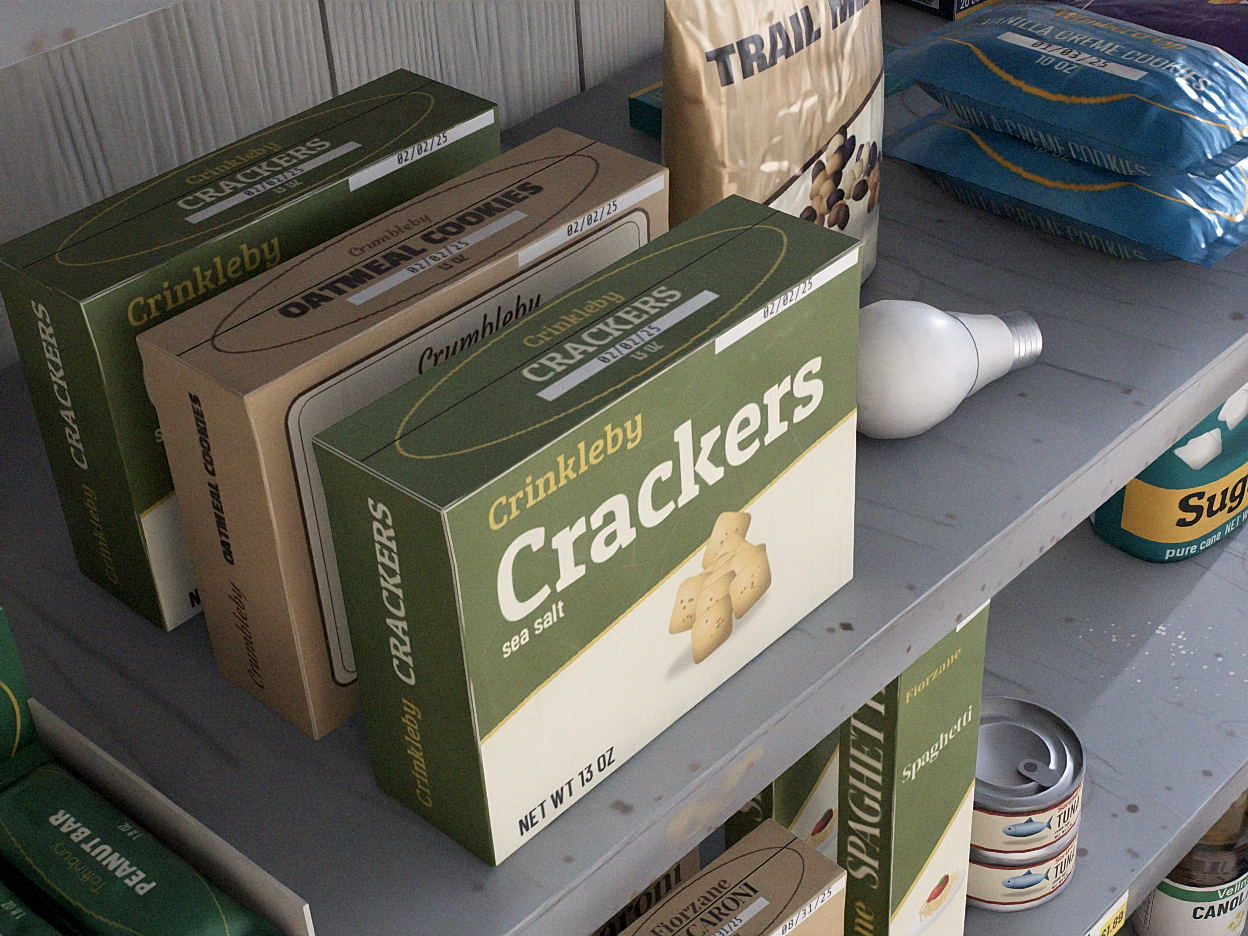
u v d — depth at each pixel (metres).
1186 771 1.114
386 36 1.023
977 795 1.002
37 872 0.594
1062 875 1.036
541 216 0.679
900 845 0.877
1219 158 0.866
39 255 0.674
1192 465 1.220
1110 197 0.909
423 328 0.640
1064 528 0.802
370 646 0.610
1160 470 1.226
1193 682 1.175
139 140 0.933
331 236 0.720
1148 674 1.183
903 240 0.957
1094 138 0.937
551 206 0.685
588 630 0.615
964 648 0.849
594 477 0.588
